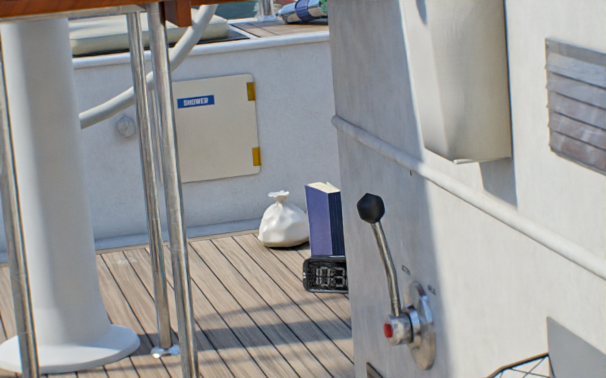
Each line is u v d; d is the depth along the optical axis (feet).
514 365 5.881
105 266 12.100
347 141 8.431
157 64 7.344
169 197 7.469
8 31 9.532
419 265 7.462
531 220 6.007
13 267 7.356
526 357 6.240
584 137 5.328
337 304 10.634
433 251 7.228
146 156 9.648
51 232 9.736
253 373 9.390
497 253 6.414
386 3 7.449
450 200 6.904
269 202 13.276
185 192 13.097
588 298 5.572
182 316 7.579
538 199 5.913
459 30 6.000
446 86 6.052
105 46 12.804
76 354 9.778
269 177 13.239
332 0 8.369
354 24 8.020
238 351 9.819
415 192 7.381
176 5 7.192
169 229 7.511
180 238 7.508
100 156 12.884
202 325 10.411
